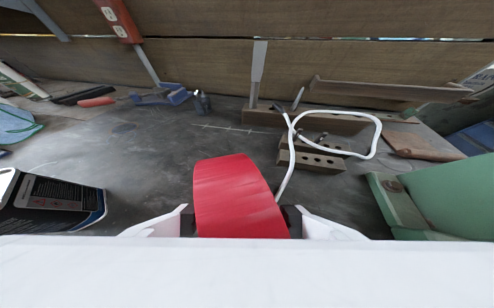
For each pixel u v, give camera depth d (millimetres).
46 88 584
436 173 168
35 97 461
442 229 149
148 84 562
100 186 218
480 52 265
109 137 315
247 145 293
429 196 168
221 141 304
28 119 364
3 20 462
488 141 961
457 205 144
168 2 313
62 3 370
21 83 426
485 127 993
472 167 141
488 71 670
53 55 548
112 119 379
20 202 115
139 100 438
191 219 76
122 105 447
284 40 323
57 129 346
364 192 209
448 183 155
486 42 255
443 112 1109
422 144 288
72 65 572
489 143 954
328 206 193
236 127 347
